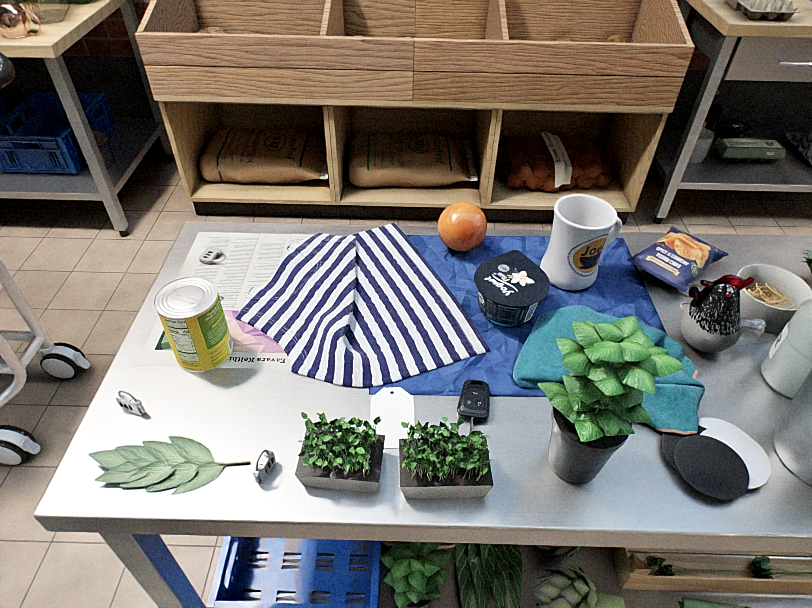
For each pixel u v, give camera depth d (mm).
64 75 1825
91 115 2306
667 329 818
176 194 2491
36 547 1373
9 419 1636
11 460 1502
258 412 704
